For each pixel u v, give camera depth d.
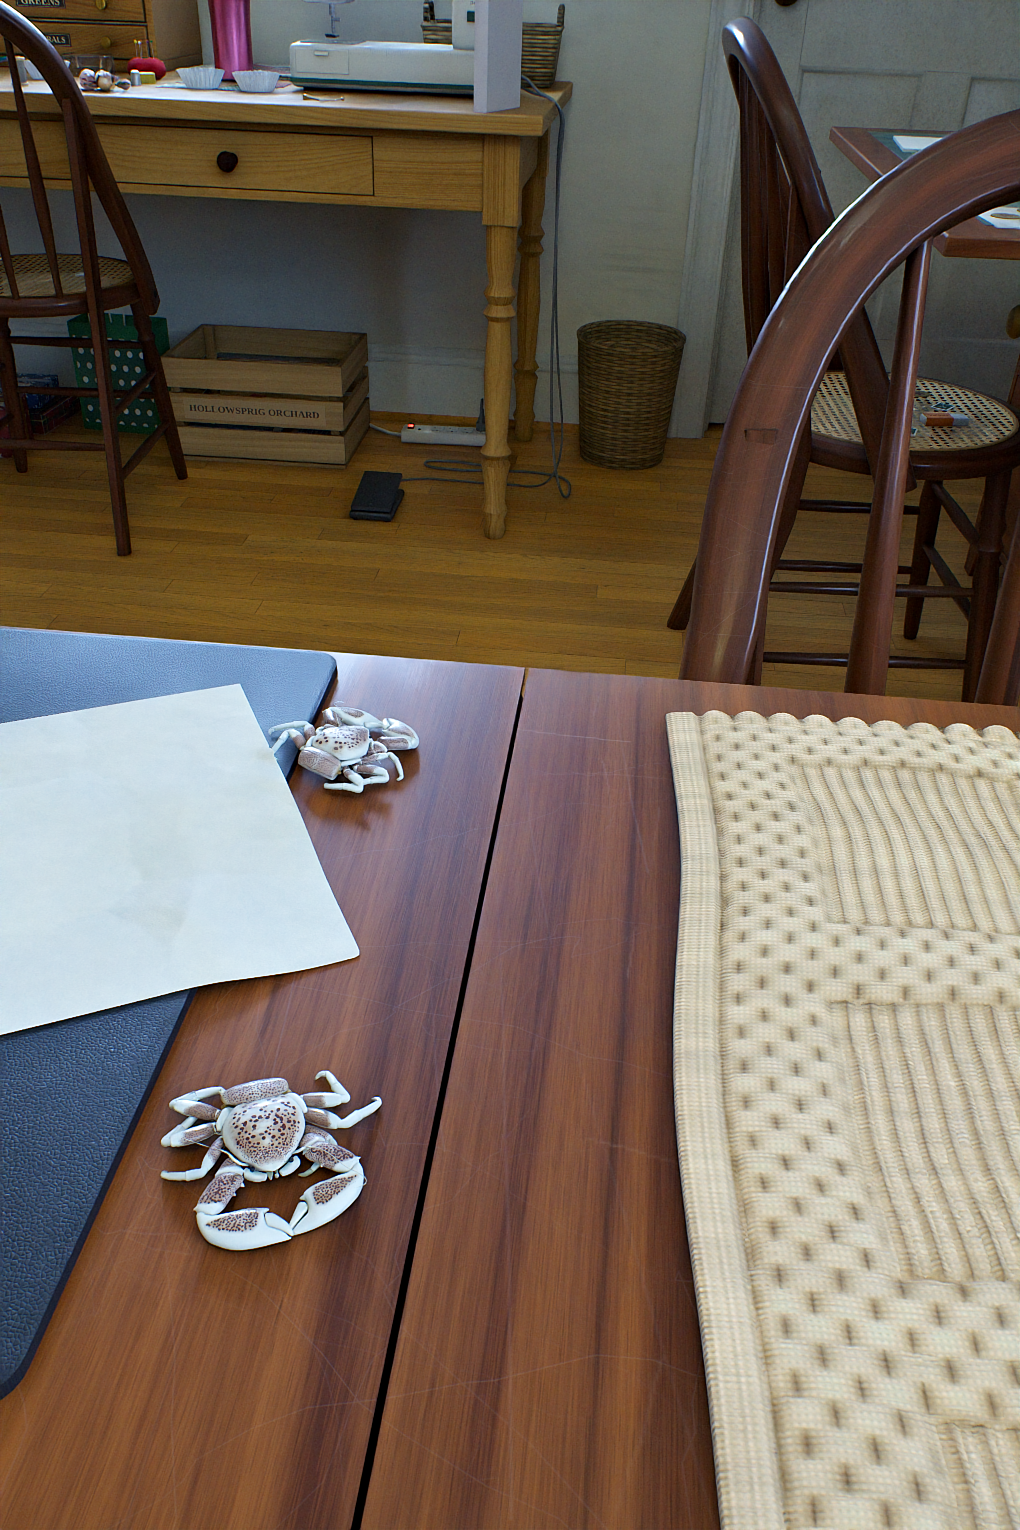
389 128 1.986
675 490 2.684
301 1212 0.252
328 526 2.452
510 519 2.513
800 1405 0.217
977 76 2.591
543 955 0.324
